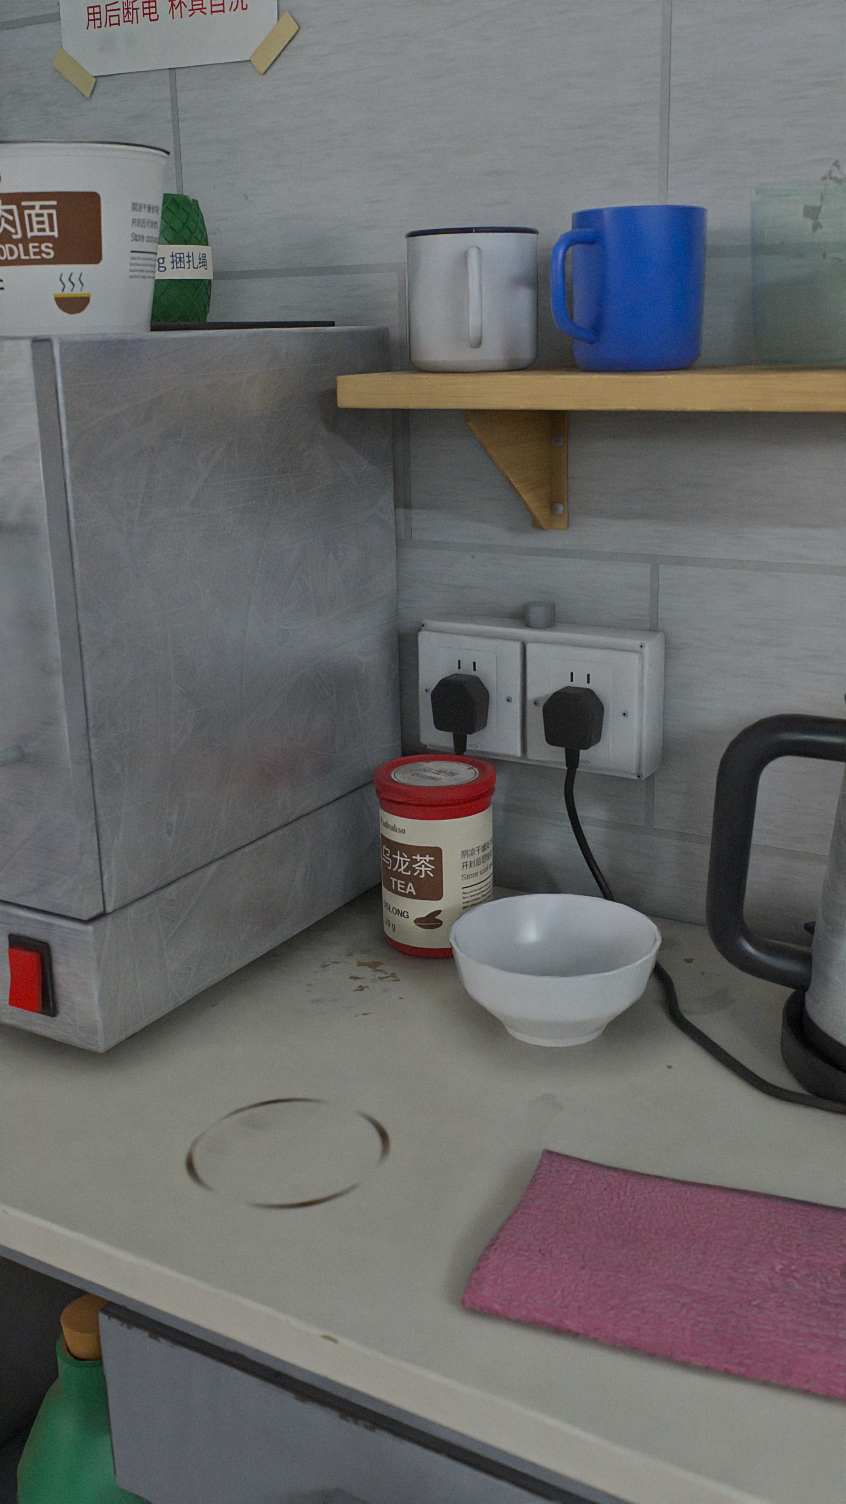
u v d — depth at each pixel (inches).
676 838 41.64
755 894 40.84
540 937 37.58
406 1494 26.28
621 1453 22.33
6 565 31.21
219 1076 33.69
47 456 30.05
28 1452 38.47
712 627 39.46
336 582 39.62
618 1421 22.86
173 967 35.63
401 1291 26.05
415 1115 31.82
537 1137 30.85
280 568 37.34
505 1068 33.72
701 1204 27.64
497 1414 23.44
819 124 34.81
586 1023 33.74
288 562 37.61
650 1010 36.36
